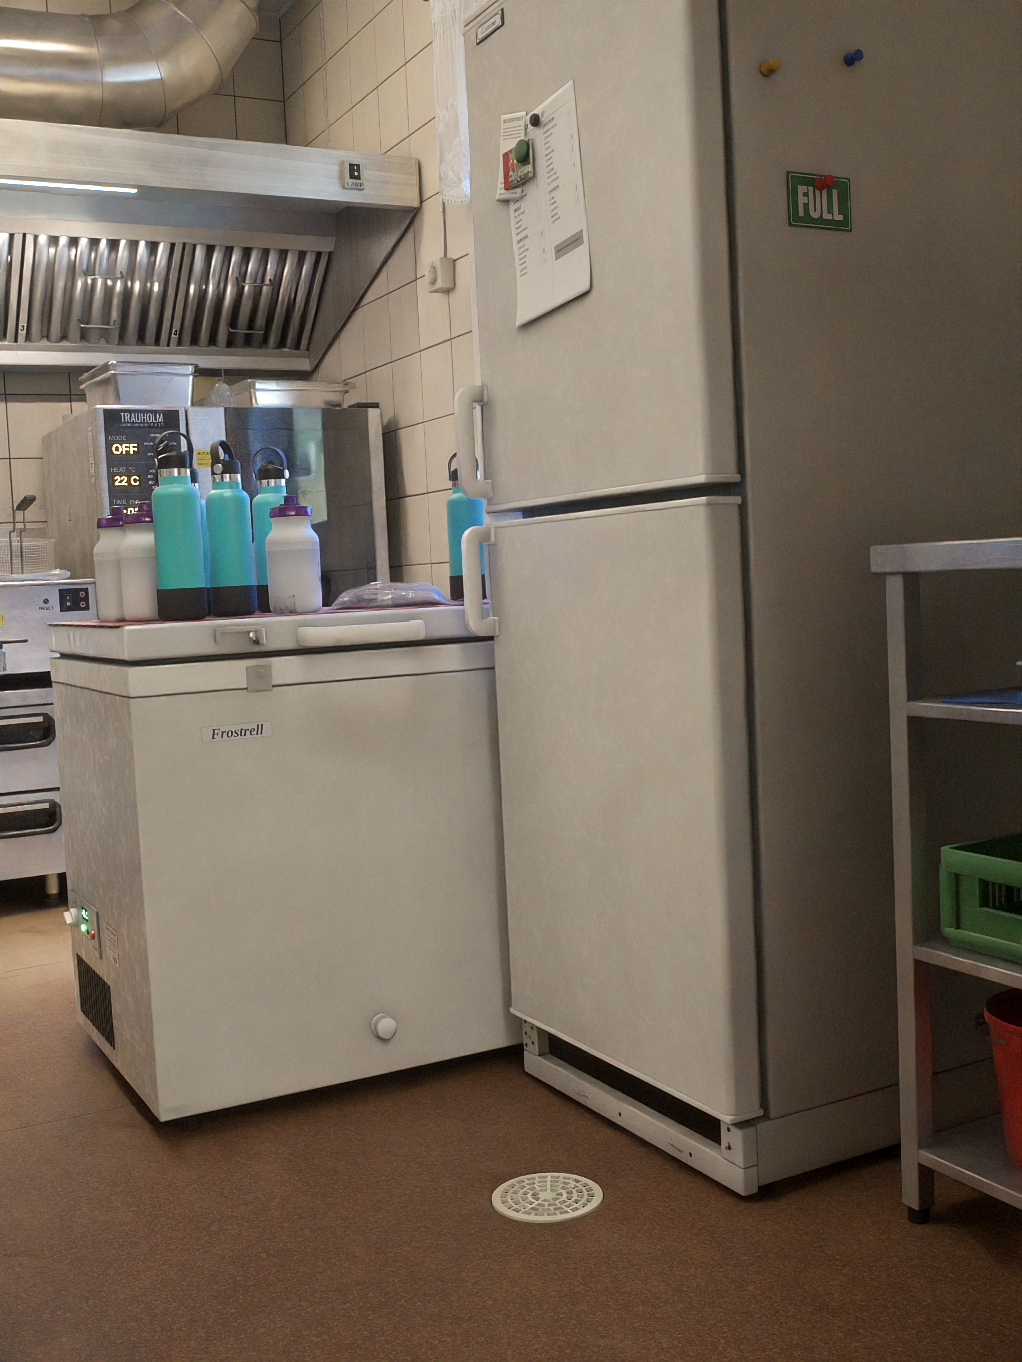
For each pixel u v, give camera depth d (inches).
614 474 77.70
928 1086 70.05
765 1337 60.76
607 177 76.05
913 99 75.93
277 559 91.42
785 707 73.40
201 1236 73.07
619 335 76.22
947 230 77.40
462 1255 69.71
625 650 78.08
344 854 90.33
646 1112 81.91
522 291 84.86
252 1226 73.98
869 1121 77.35
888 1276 65.41
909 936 69.26
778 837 73.52
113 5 179.86
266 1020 88.32
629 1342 60.95
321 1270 68.82
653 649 75.68
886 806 76.89
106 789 91.28
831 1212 72.28
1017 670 81.13
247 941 87.56
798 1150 75.10
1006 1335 59.78
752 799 73.38
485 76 86.94
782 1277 65.88
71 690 98.77
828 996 75.52
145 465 152.45
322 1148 83.97
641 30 72.25
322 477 178.96
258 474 99.61
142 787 84.18
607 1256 68.86
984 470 79.33
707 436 70.54
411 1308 64.77
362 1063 91.45
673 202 71.03
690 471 71.55
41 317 169.58
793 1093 74.67
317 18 178.64
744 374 71.45
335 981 90.37
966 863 66.94
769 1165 74.22
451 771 93.61
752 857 73.38
